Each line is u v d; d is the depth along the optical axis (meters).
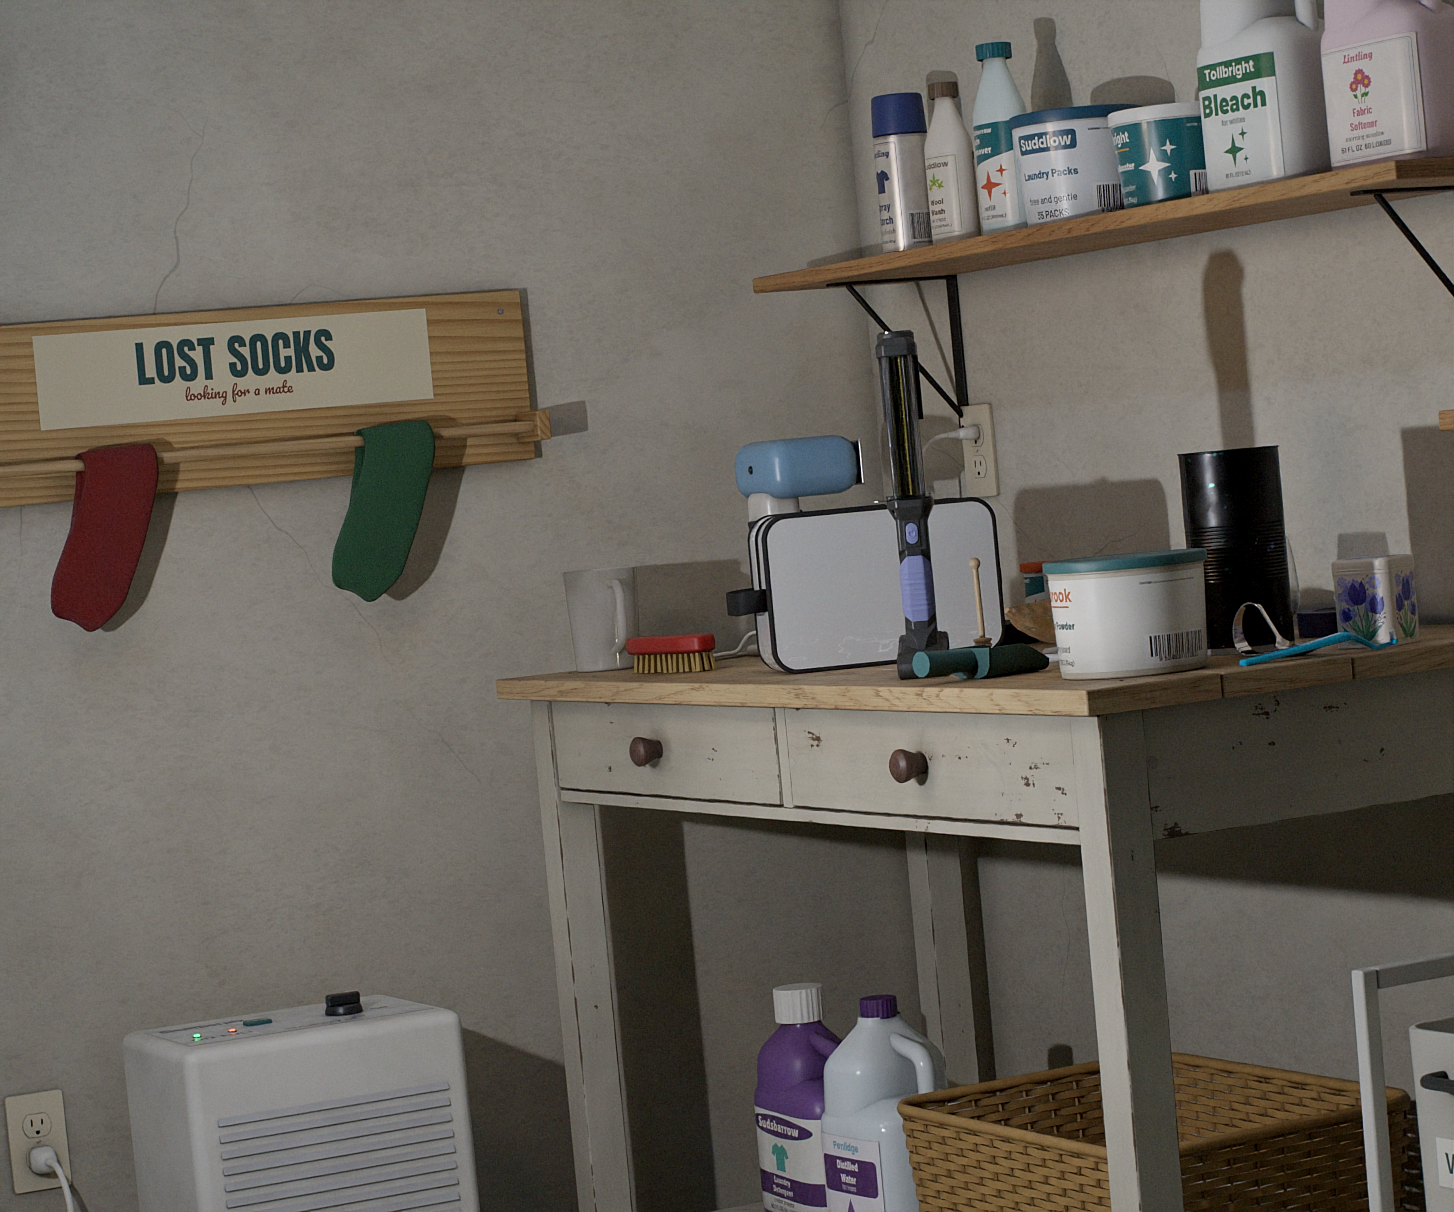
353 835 4.503
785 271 4.785
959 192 4.390
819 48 4.812
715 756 4.059
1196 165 3.943
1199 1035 4.320
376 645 4.520
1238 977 4.238
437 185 4.563
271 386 4.441
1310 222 3.980
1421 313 3.827
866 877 4.830
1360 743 3.513
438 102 4.565
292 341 4.453
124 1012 4.367
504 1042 4.592
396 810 4.529
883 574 4.016
